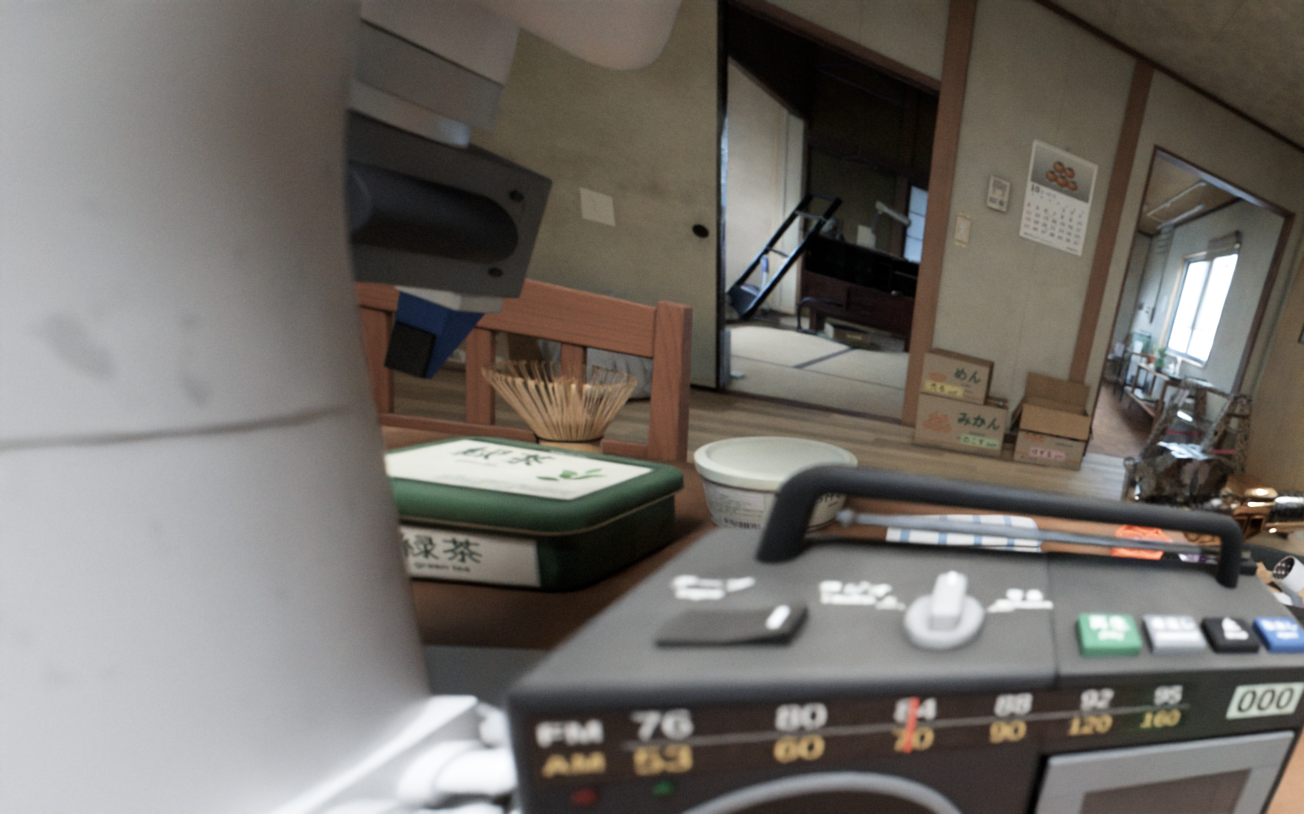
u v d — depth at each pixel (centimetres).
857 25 211.5
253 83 9.4
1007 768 15.6
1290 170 302.5
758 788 12.6
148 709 10.3
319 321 11.3
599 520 27.7
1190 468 177.4
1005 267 266.2
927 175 514.3
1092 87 250.6
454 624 24.2
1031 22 232.4
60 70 7.9
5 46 7.5
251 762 11.7
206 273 9.6
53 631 9.2
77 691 9.6
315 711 12.5
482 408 58.9
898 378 379.9
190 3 8.6
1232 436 359.2
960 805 15.4
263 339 10.5
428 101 23.7
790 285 507.3
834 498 40.7
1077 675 15.3
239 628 11.0
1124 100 257.8
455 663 20.9
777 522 15.5
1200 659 17.7
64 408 8.7
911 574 17.5
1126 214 277.5
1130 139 264.4
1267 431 313.3
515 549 26.1
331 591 12.4
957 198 247.0
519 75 184.6
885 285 495.2
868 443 235.2
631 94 196.4
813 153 479.8
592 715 10.6
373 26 21.9
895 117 492.2
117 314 8.9
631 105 197.4
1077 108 251.6
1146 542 23.1
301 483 11.5
